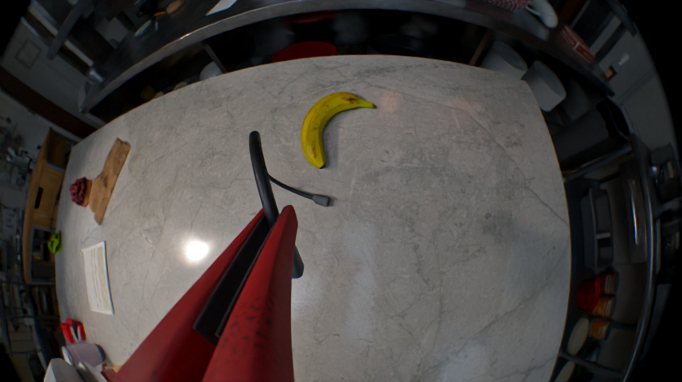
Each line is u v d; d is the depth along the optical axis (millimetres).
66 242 379
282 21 613
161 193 336
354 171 299
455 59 524
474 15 269
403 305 251
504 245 246
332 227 285
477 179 274
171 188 334
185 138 356
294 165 312
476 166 278
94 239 347
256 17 335
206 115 361
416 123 305
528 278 226
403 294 254
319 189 299
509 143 279
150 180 348
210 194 319
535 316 206
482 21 276
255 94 355
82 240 358
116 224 341
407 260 263
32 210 333
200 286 51
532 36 242
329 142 313
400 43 620
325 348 248
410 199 281
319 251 280
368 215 283
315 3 312
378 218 280
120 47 479
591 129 468
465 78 316
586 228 589
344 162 303
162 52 360
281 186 281
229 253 65
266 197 85
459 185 276
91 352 220
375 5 310
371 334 246
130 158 377
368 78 334
